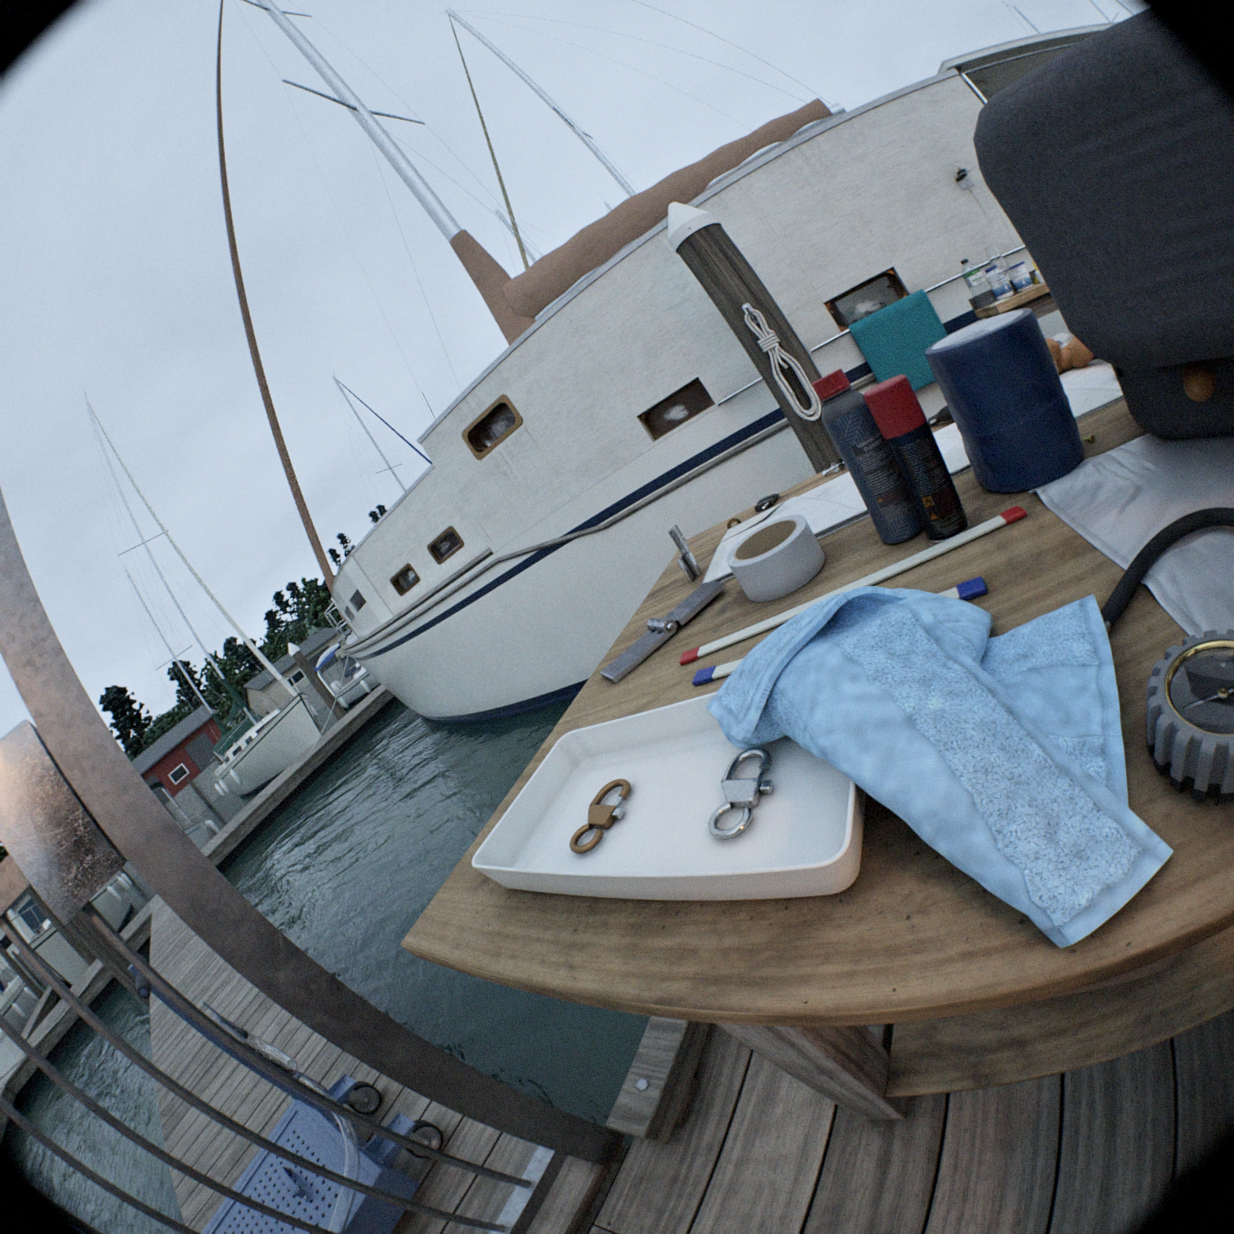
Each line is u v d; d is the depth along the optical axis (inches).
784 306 87.36
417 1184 20.62
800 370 71.07
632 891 9.17
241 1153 25.98
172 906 13.45
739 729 10.32
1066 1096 9.99
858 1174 13.79
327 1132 24.24
